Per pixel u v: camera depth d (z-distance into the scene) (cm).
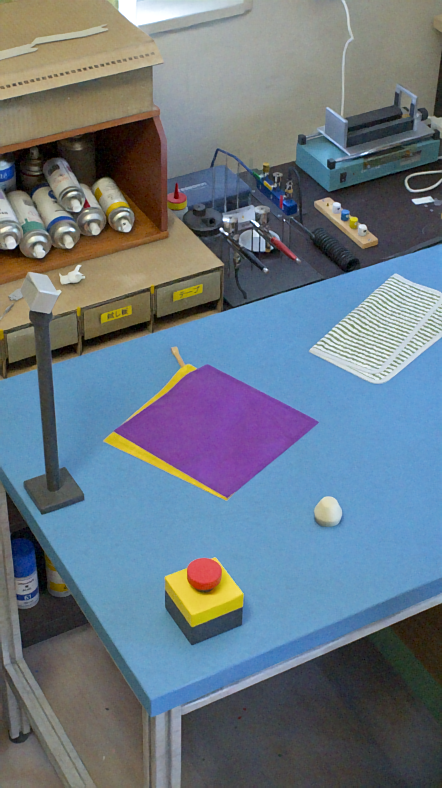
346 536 174.8
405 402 195.7
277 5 274.0
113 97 219.4
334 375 200.1
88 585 167.4
